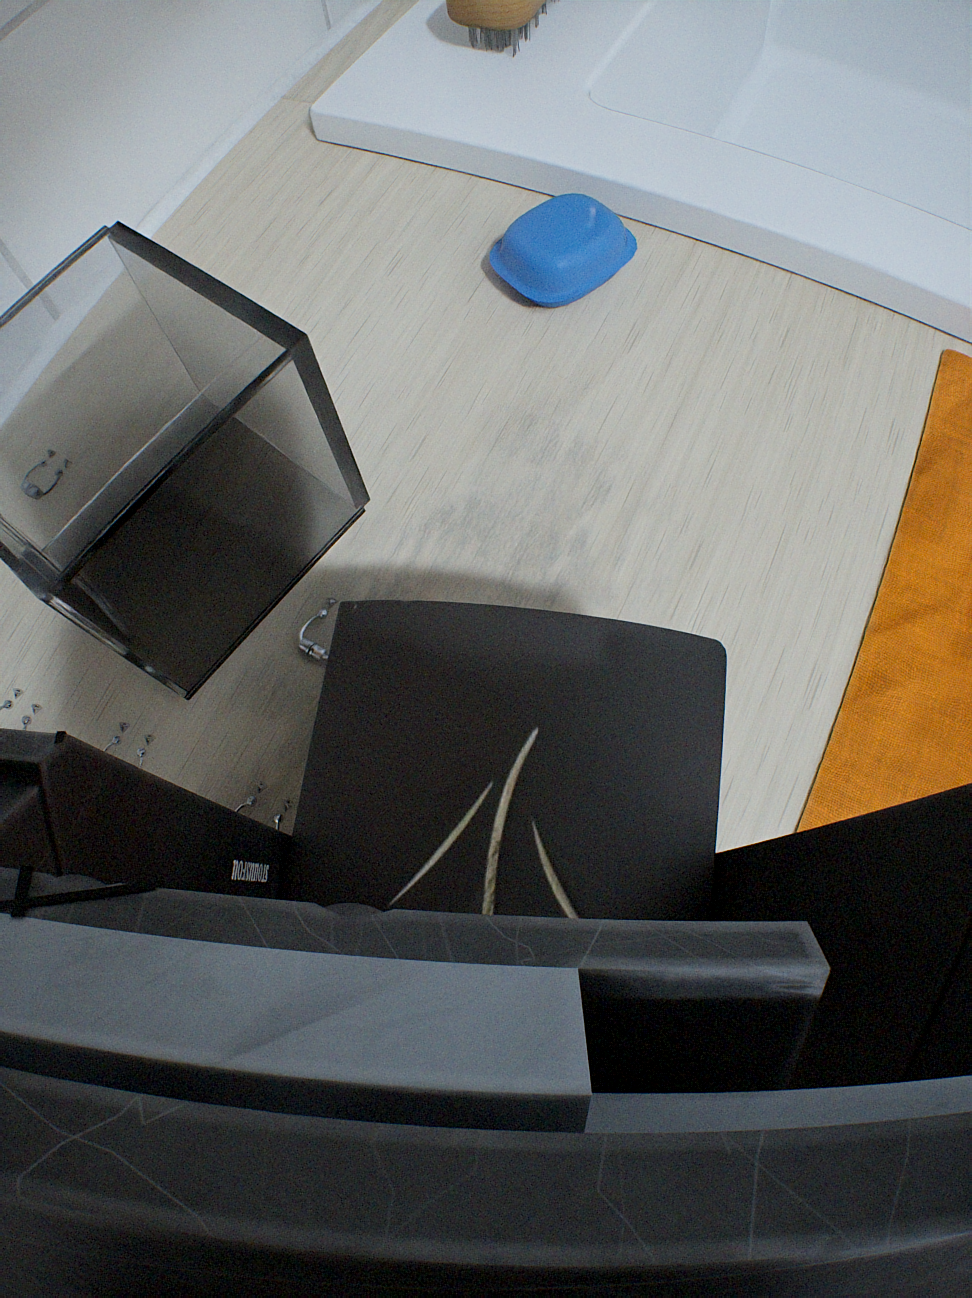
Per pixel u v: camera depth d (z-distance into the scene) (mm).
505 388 250
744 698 211
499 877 127
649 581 224
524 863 127
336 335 263
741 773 204
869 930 79
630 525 231
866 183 513
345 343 261
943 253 240
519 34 295
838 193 251
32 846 57
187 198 296
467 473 240
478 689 138
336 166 294
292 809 210
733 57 477
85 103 235
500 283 266
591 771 132
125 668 227
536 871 127
